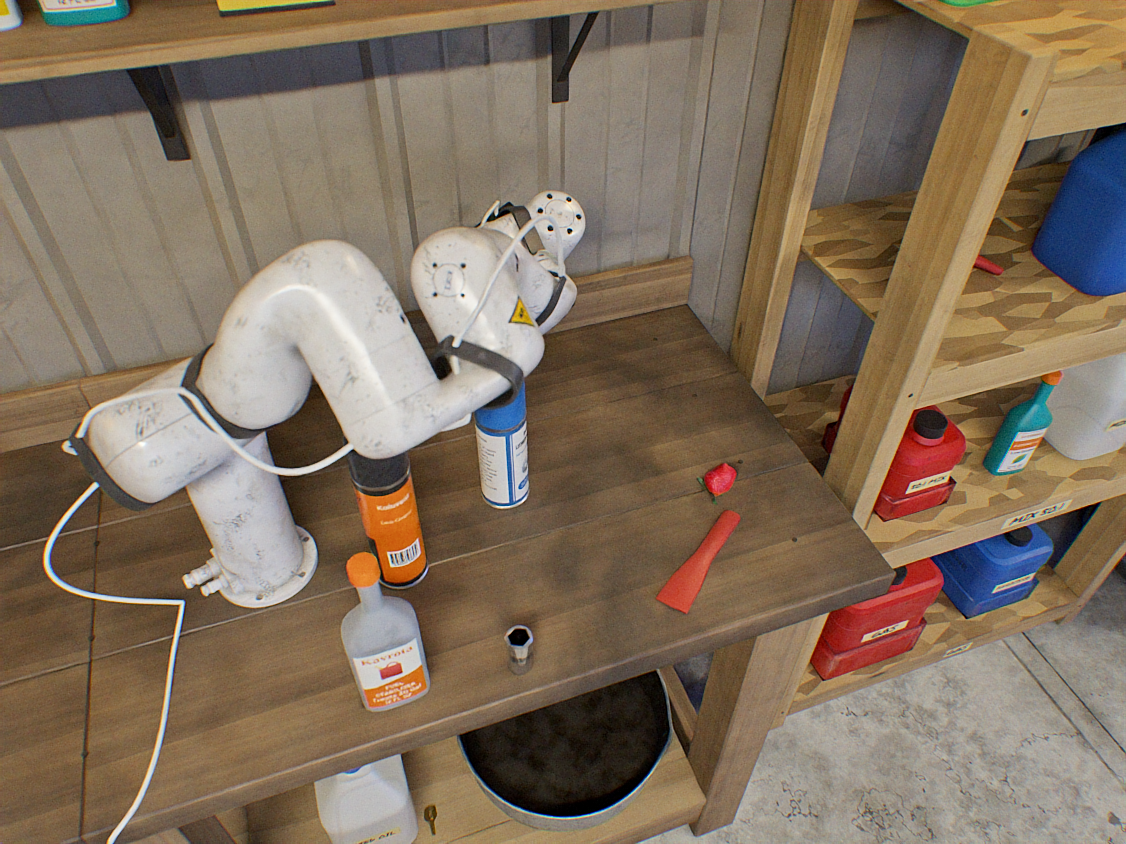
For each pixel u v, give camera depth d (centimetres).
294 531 100.9
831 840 168.3
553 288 86.6
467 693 92.5
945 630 189.4
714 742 143.0
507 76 110.7
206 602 100.9
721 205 137.4
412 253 122.2
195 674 94.1
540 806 153.1
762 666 121.8
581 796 154.4
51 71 74.3
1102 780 177.0
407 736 89.9
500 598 101.4
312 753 87.6
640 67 116.2
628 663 95.9
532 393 128.0
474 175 118.7
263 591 100.8
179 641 97.1
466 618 99.4
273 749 87.9
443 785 156.4
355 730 89.4
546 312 86.7
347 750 87.9
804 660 164.4
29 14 81.4
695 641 97.9
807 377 175.9
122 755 87.4
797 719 186.7
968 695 190.9
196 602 100.9
